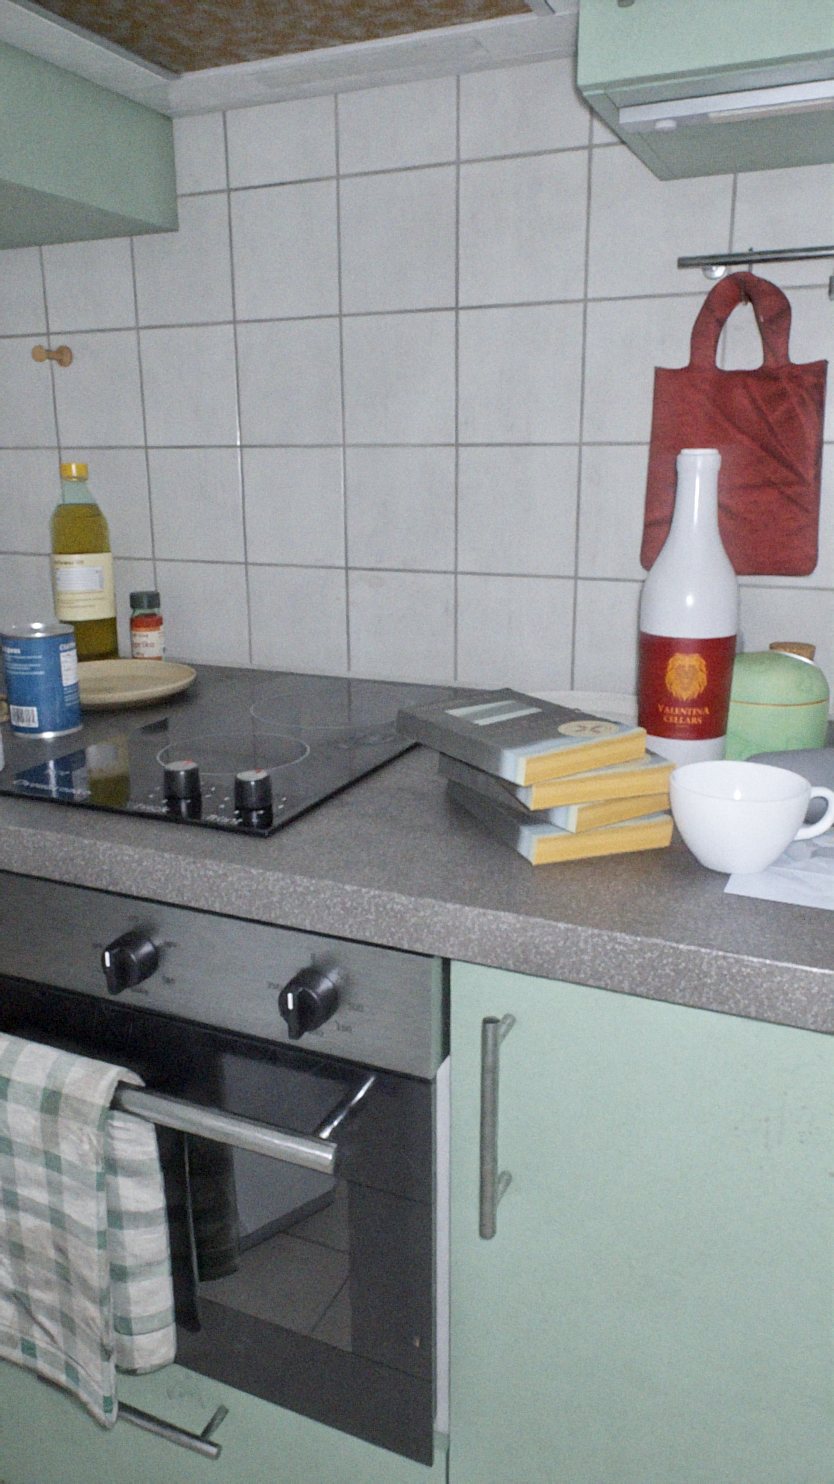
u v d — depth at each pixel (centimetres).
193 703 123.7
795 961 60.8
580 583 122.6
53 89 111.3
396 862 75.7
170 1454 101.4
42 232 132.4
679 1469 77.4
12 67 106.1
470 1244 80.2
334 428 130.3
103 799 87.9
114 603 140.7
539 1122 75.0
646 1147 71.9
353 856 76.9
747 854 71.1
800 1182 68.0
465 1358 83.2
